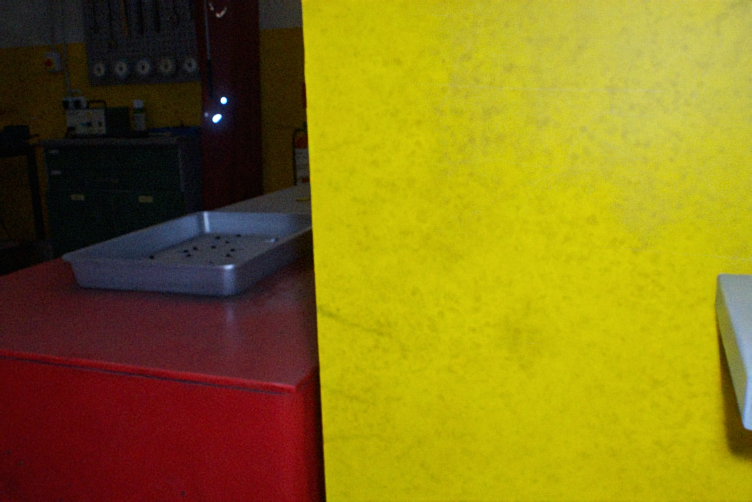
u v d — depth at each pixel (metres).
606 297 0.390
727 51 0.346
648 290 0.382
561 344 0.404
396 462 0.455
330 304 0.448
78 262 0.876
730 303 0.317
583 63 0.369
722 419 0.382
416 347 0.434
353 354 0.450
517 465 0.428
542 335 0.406
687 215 0.368
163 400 0.632
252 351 0.658
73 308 0.807
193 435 0.628
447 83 0.395
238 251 1.050
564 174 0.384
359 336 0.446
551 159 0.385
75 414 0.671
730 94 0.349
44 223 5.007
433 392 0.437
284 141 4.256
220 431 0.618
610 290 0.389
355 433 0.461
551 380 0.410
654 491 0.403
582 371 0.403
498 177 0.396
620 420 0.401
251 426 0.605
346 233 0.434
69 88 4.681
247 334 0.704
